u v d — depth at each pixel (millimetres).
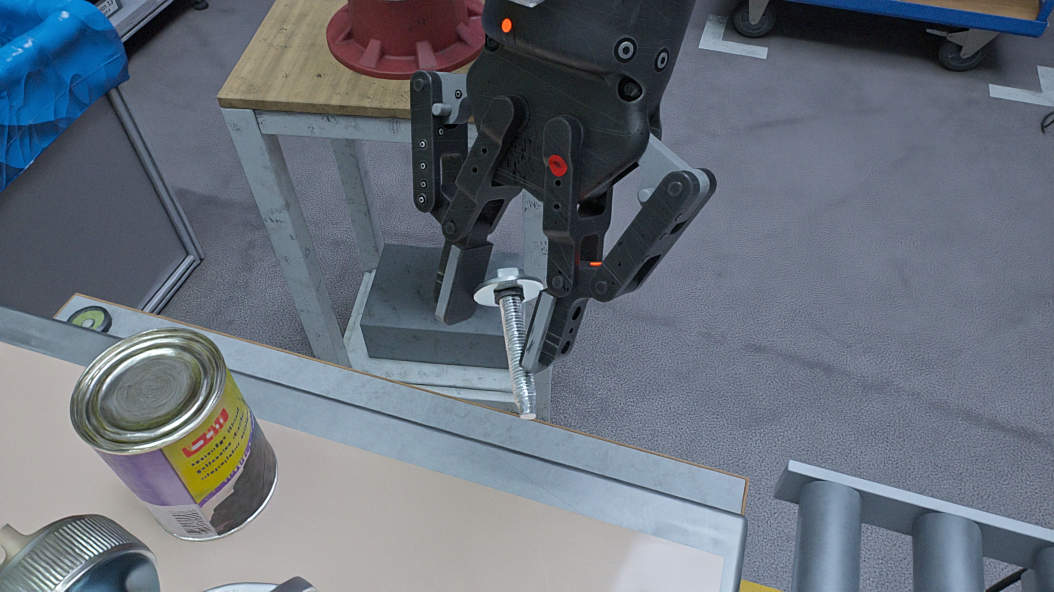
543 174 295
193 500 414
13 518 460
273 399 515
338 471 479
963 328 1606
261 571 439
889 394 1501
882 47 2297
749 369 1540
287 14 1003
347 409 510
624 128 273
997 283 1687
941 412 1474
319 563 441
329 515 460
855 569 447
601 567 439
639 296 1666
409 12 879
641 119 272
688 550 446
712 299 1660
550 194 288
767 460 1409
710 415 1471
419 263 1392
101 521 201
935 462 1405
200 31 2367
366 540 450
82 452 488
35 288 1327
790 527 1325
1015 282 1689
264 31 976
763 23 2292
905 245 1763
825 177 1917
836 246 1762
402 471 479
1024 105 2108
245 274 1711
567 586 432
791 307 1645
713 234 1788
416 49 907
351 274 1710
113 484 474
